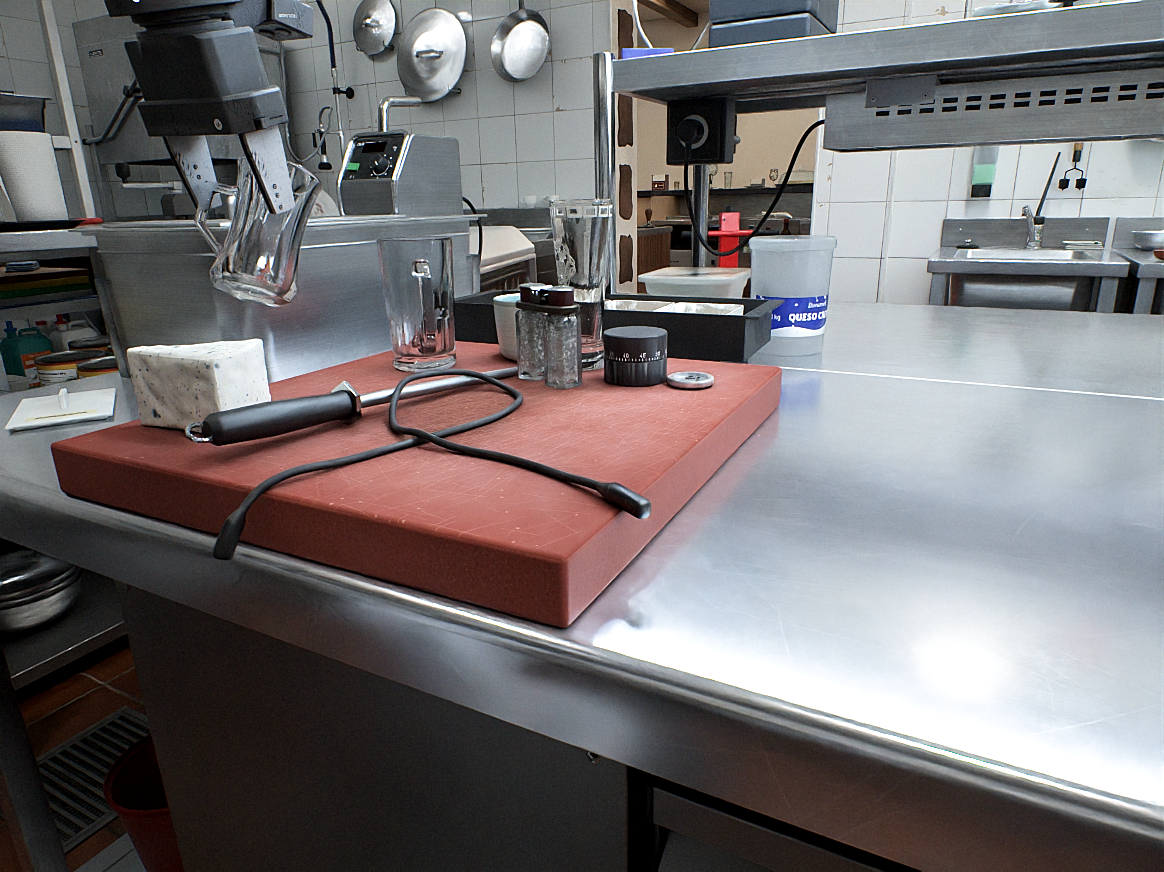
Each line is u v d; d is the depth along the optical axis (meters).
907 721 0.331
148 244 0.924
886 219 2.757
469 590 0.430
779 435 0.727
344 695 0.538
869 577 0.455
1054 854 0.297
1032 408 0.796
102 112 3.645
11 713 0.956
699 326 0.927
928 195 2.697
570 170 3.337
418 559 0.443
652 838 0.489
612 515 0.446
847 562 0.474
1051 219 2.523
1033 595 0.430
